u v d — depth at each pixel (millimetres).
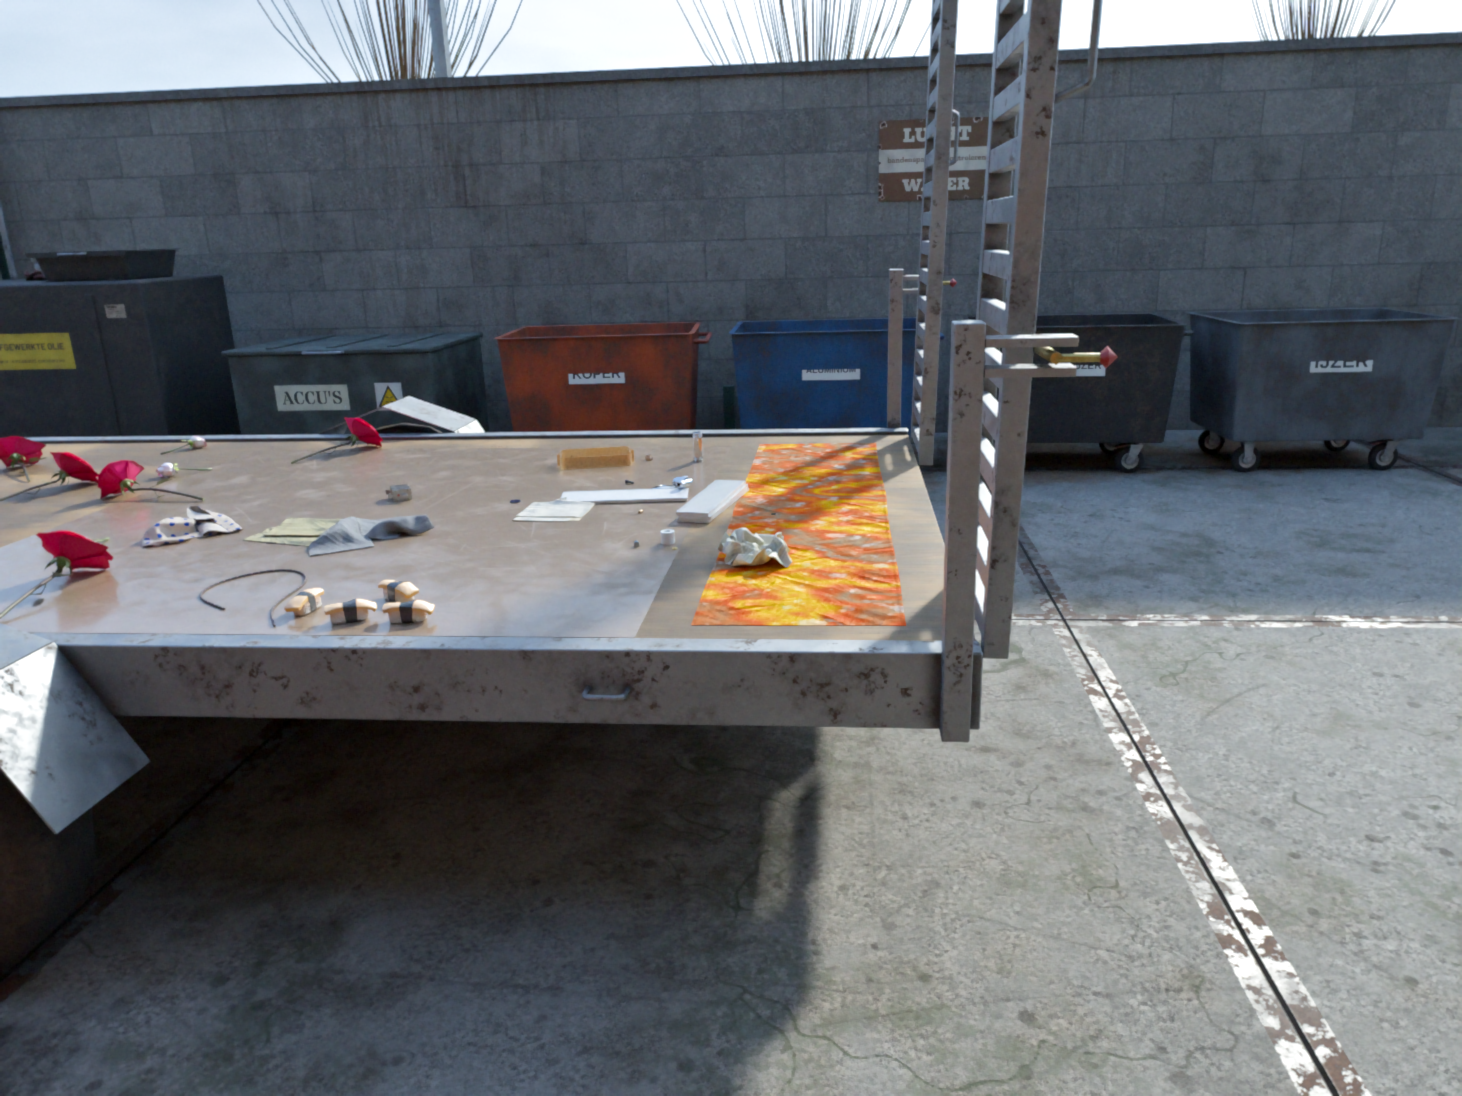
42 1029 1567
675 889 1856
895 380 3136
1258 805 2067
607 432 3240
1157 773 2197
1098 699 2545
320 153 5746
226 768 2334
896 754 2308
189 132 5778
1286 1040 1476
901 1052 1475
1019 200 1360
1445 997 1548
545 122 5590
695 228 5678
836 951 1685
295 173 5790
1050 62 1310
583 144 5605
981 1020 1530
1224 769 2205
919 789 2162
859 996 1585
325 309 5999
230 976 1668
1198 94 5263
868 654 1506
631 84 5495
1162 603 3167
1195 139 5324
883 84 5383
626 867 1925
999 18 1568
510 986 1628
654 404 4877
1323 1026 1500
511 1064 1474
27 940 1593
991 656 1547
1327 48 5136
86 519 2422
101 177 5896
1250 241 5440
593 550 2068
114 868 1969
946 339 5727
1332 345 4492
